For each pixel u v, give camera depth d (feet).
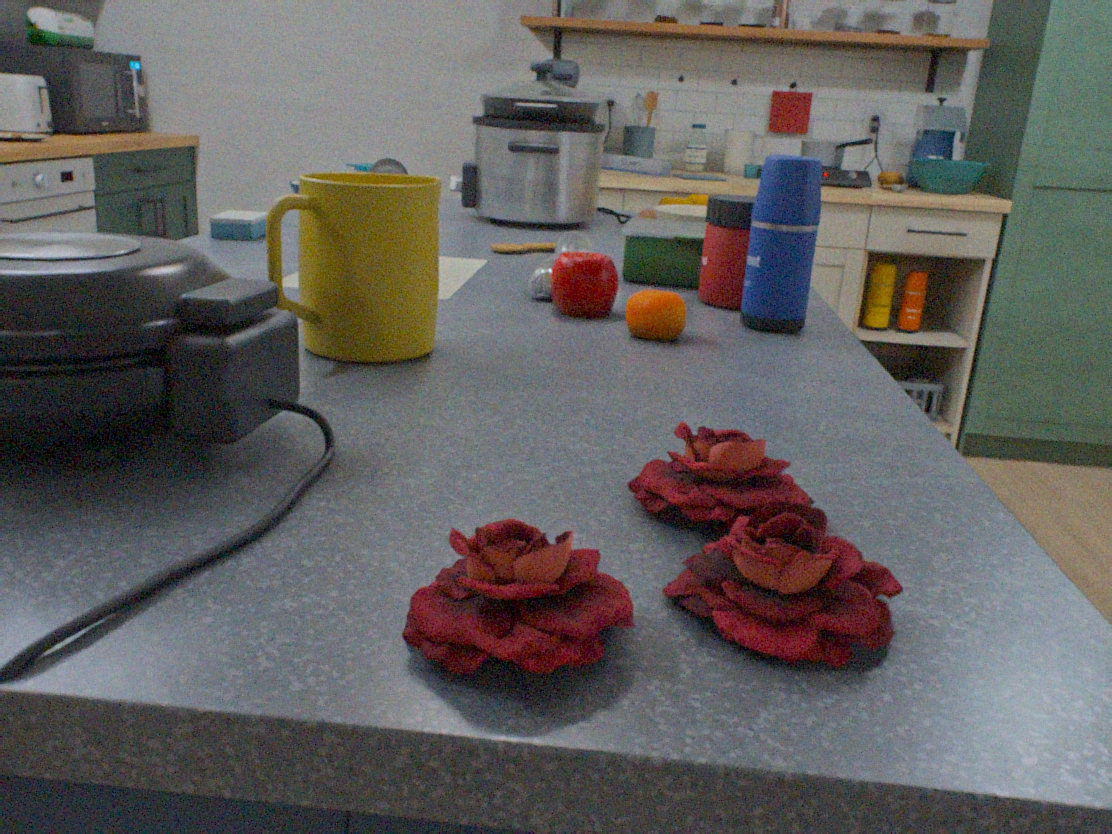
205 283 2.024
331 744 1.209
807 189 3.322
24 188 9.639
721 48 12.166
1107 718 1.316
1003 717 1.302
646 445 2.248
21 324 1.746
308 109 12.890
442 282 4.016
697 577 1.554
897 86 12.111
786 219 3.338
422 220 2.724
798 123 12.253
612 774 1.184
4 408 1.777
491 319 3.414
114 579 1.514
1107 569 8.912
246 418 1.962
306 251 2.726
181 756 1.235
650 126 12.520
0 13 12.180
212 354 1.872
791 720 1.266
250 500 1.826
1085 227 10.655
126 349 1.836
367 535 1.712
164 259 2.008
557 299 3.537
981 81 11.898
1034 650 1.473
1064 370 11.134
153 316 1.866
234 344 1.889
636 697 1.293
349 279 2.680
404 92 12.711
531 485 1.976
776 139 12.426
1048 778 1.187
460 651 1.314
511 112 5.641
